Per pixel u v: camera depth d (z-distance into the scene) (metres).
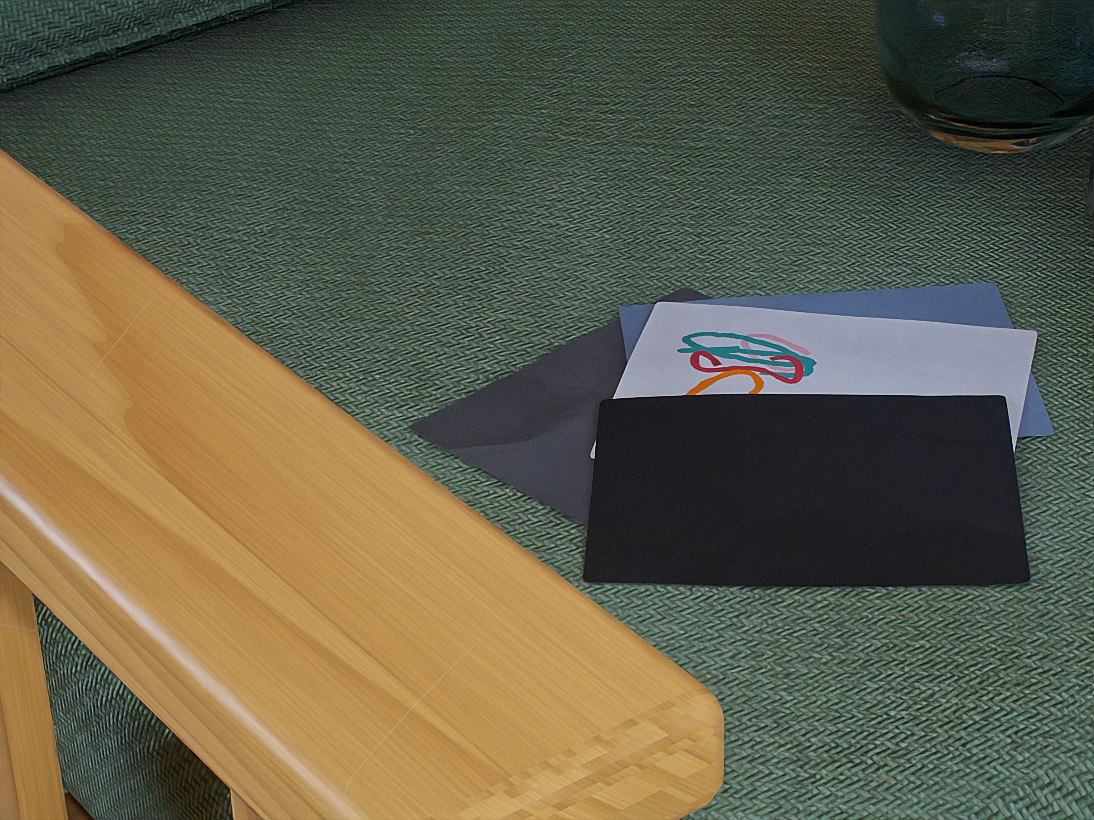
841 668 0.719
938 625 0.732
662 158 0.977
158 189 0.960
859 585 0.750
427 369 0.853
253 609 0.519
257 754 0.491
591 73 1.033
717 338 0.862
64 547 0.542
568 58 1.044
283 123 1.007
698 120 0.998
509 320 0.880
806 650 0.727
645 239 0.928
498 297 0.892
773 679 0.717
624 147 0.985
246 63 1.052
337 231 0.935
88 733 0.774
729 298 0.887
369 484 0.554
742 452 0.804
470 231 0.930
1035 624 0.731
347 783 0.475
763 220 0.934
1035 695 0.706
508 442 0.818
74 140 0.995
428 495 0.550
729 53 1.040
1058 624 0.731
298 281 0.904
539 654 0.504
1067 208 0.931
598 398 0.838
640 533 0.774
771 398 0.827
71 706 0.778
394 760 0.479
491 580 0.524
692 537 0.772
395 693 0.496
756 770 0.685
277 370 0.594
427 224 0.937
